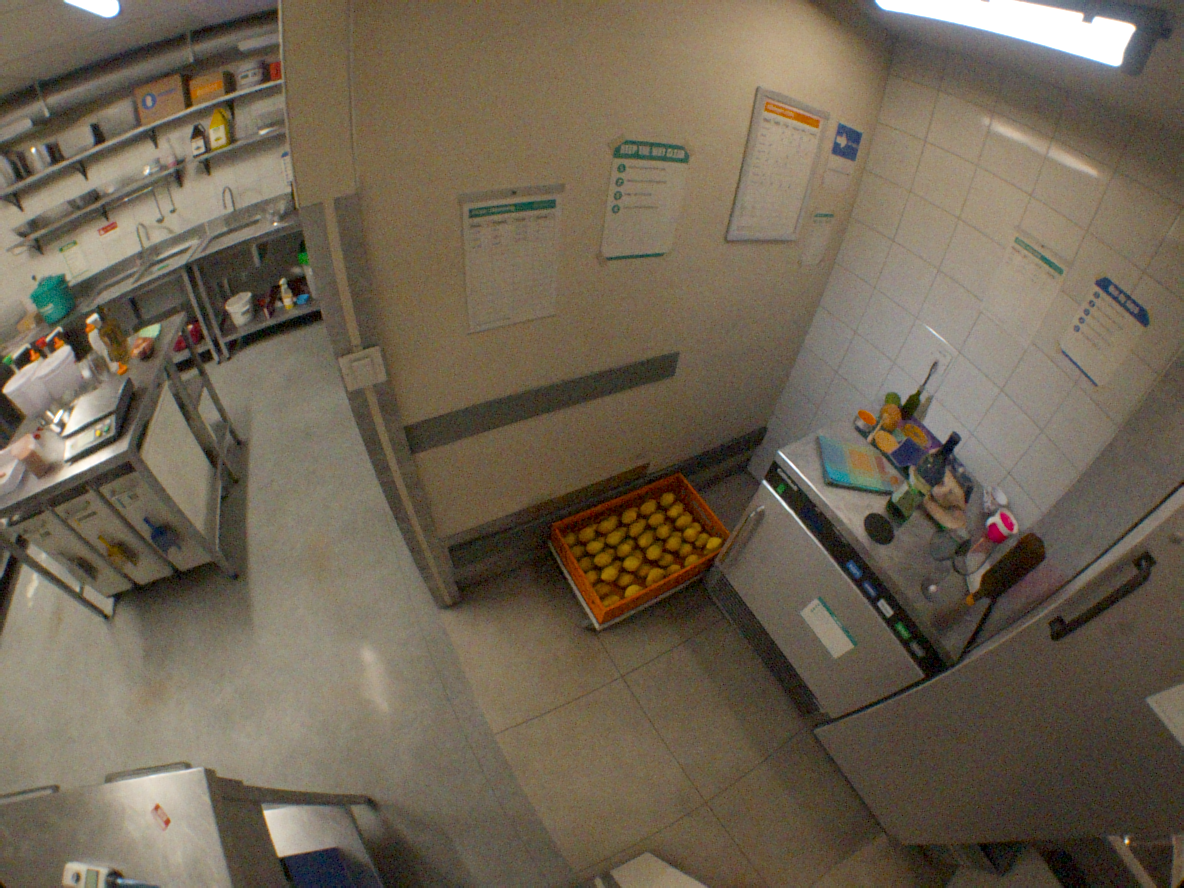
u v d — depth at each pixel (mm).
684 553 1658
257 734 1059
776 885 862
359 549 1731
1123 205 415
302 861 545
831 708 1095
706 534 1716
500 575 1741
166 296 1987
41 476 677
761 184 1017
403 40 452
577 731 1322
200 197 2076
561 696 1412
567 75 627
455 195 712
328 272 637
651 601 1548
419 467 1135
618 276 1037
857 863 869
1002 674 552
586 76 642
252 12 1189
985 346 984
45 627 904
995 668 571
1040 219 660
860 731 981
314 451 2081
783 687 1337
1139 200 371
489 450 1230
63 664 845
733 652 1570
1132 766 231
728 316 1349
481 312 920
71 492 899
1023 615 554
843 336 1516
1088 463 701
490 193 743
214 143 1773
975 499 1033
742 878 901
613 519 1727
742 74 748
